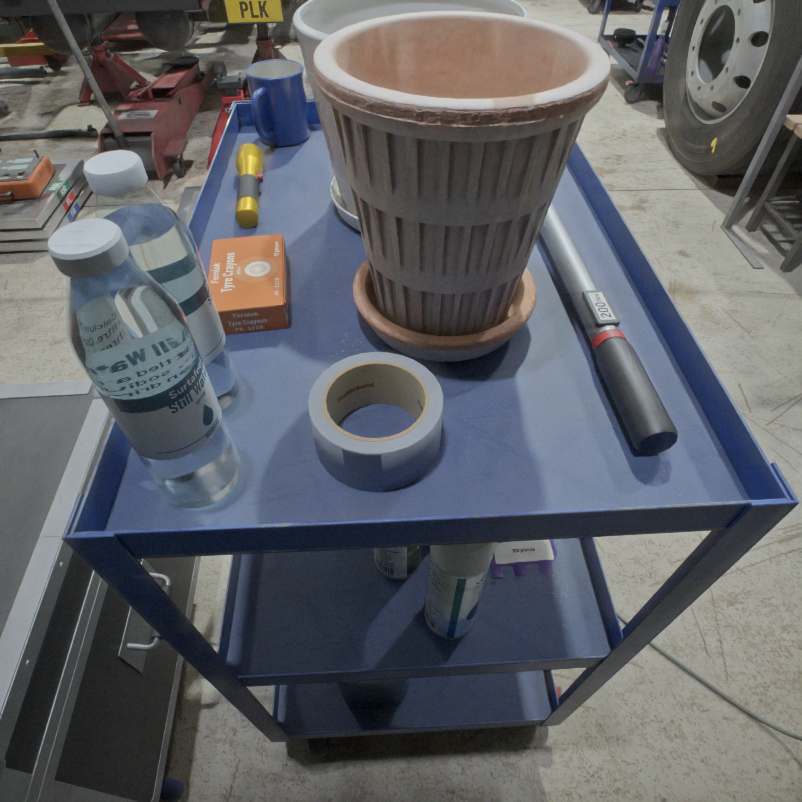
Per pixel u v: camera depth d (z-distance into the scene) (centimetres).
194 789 98.6
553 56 41.8
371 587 73.6
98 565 38.6
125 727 76.7
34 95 321.4
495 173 36.0
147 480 42.7
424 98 32.1
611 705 107.7
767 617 118.8
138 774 79.5
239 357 51.7
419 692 97.4
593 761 101.4
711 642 115.5
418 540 38.7
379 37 43.0
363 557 76.4
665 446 43.3
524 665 64.8
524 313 50.2
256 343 52.9
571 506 41.1
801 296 193.1
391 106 32.3
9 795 52.2
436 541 38.9
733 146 217.1
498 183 36.4
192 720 106.1
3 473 70.4
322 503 41.3
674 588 47.7
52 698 60.4
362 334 53.8
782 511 37.7
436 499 41.5
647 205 234.1
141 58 363.0
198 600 121.8
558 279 59.6
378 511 40.8
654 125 289.0
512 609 71.6
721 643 115.3
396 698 92.3
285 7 297.5
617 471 43.1
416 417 46.4
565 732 104.7
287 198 71.2
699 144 239.8
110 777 71.6
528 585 73.7
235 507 41.1
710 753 102.0
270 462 43.8
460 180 36.1
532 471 43.2
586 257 62.3
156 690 87.7
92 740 67.9
